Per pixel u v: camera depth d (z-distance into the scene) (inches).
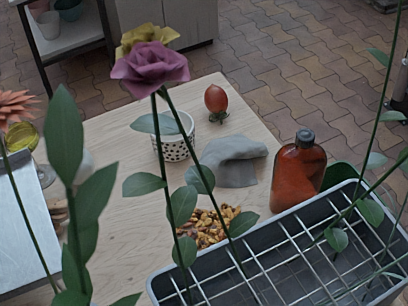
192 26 98.39
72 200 8.68
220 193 35.45
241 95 94.04
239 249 27.46
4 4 130.21
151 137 36.54
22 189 30.56
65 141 8.52
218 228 33.14
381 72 97.45
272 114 90.02
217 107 39.30
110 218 34.45
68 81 100.55
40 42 91.87
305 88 94.62
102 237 33.38
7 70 105.67
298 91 94.09
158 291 26.47
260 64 100.43
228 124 40.18
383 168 79.75
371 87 94.18
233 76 98.12
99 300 30.05
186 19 96.21
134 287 30.63
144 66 13.03
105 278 31.15
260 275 25.16
